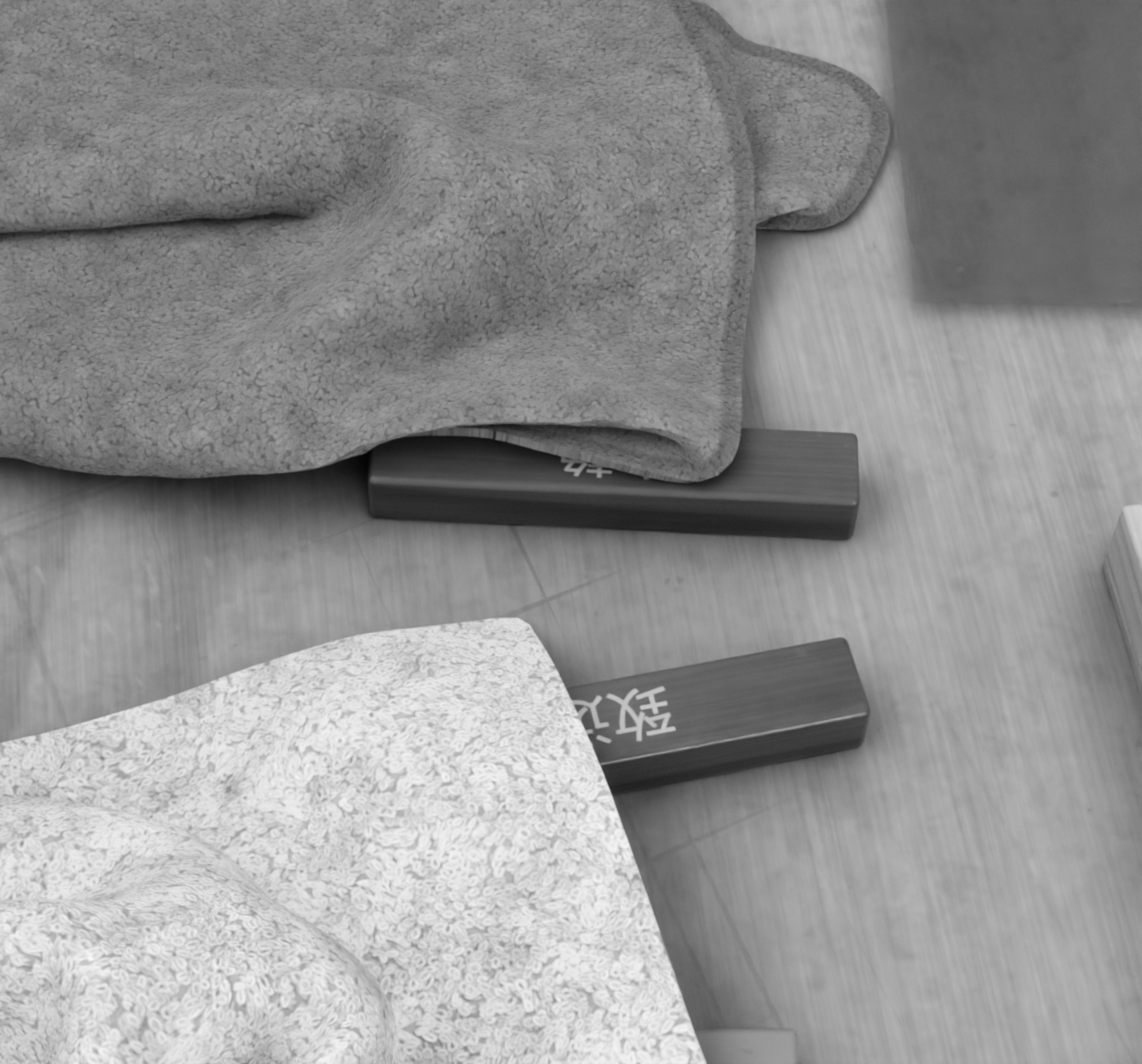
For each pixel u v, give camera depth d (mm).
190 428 514
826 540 528
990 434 544
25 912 400
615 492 516
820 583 522
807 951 476
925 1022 469
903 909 481
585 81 585
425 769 472
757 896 482
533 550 524
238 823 475
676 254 556
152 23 578
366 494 530
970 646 514
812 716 488
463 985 453
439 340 534
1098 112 598
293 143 548
